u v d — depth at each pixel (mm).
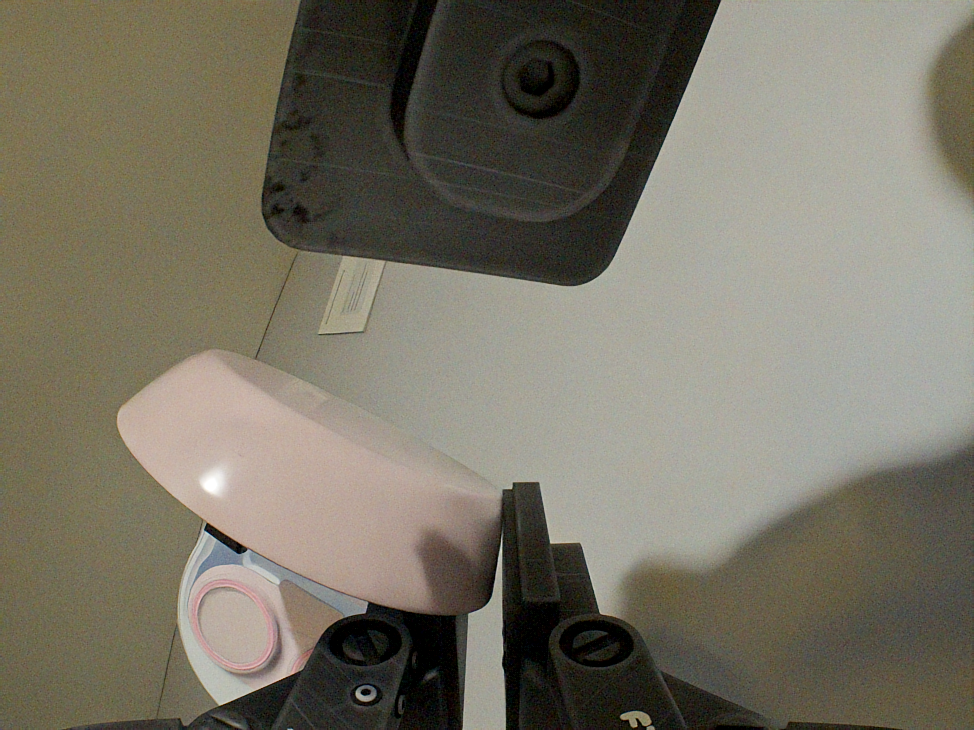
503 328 358
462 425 359
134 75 582
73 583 659
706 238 260
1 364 562
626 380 272
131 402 72
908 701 136
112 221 616
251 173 708
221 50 638
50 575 637
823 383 197
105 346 643
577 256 52
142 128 608
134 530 707
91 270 613
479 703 272
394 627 70
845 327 195
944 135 177
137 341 668
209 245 698
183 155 649
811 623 170
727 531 208
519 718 77
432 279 446
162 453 61
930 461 156
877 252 191
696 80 293
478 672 281
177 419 65
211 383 70
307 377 587
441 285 433
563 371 306
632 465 254
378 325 494
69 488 641
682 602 212
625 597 233
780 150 239
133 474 695
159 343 686
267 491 61
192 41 612
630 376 271
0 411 570
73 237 589
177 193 657
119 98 580
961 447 149
